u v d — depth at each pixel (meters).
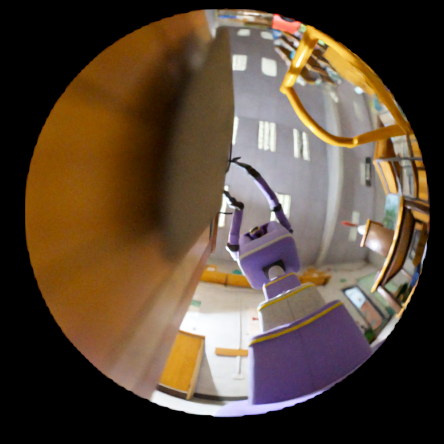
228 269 3.161
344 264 3.297
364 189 3.172
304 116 0.583
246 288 2.489
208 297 2.110
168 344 0.139
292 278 0.499
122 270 0.078
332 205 3.056
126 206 0.084
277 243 0.746
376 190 2.998
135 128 0.071
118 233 0.076
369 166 1.861
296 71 0.347
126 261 0.085
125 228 0.085
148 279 0.120
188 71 0.096
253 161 3.439
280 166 3.400
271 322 0.309
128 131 0.065
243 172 3.473
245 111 3.288
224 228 3.578
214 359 0.858
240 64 2.547
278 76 2.572
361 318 0.822
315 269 2.773
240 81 2.864
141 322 0.087
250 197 3.499
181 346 0.715
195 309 1.756
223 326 1.483
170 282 0.181
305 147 3.384
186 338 0.835
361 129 2.551
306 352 0.123
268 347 0.196
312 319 0.210
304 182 3.379
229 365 0.770
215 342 1.160
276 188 3.443
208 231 0.506
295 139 3.393
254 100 3.111
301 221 3.445
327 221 3.239
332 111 2.358
